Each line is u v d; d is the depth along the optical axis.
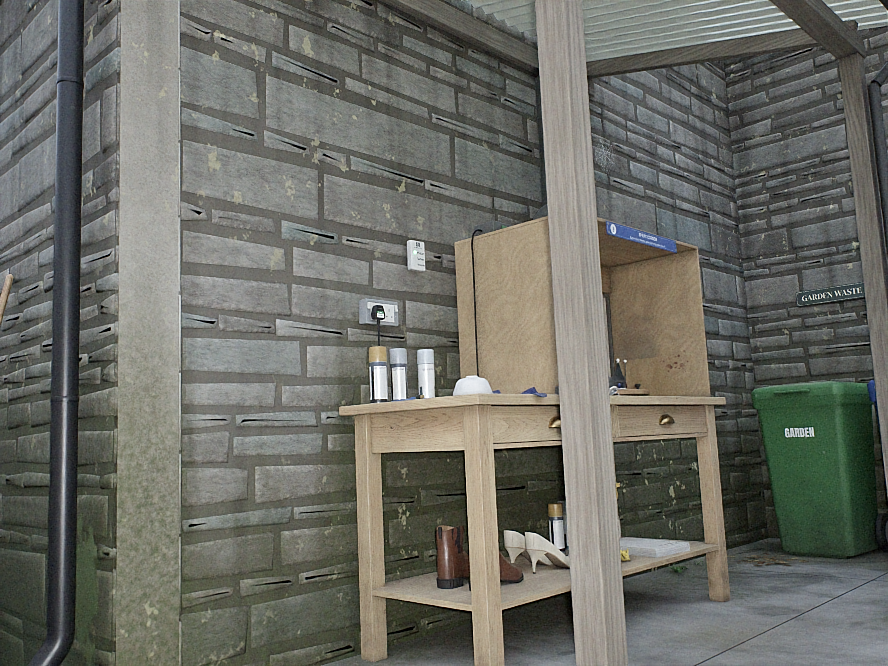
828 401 3.964
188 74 2.378
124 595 2.056
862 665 2.226
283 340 2.511
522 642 2.635
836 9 2.980
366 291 2.780
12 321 2.701
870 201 2.916
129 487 2.099
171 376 2.219
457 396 2.239
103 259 2.191
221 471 2.297
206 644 2.199
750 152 5.050
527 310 2.797
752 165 5.034
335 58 2.797
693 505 4.207
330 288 2.669
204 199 2.372
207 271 2.350
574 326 1.502
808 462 4.060
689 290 3.330
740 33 3.323
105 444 2.110
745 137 5.078
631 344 3.510
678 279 3.368
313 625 2.456
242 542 2.317
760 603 3.058
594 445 1.463
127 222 2.182
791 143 4.870
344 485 2.605
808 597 3.127
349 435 2.646
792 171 4.863
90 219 2.287
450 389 3.016
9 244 2.790
